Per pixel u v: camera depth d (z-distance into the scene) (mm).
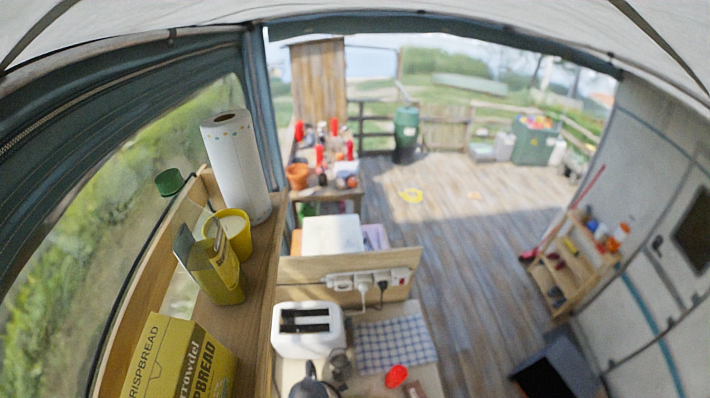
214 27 539
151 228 2708
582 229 1345
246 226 401
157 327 197
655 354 602
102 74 233
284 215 543
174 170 238
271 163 1297
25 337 691
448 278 2054
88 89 211
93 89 221
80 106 203
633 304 935
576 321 1509
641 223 942
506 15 414
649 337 707
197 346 204
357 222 1424
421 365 793
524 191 3055
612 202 1222
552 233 1784
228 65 765
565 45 898
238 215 440
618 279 1124
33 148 132
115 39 211
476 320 1714
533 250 2040
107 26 157
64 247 1395
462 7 451
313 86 2200
